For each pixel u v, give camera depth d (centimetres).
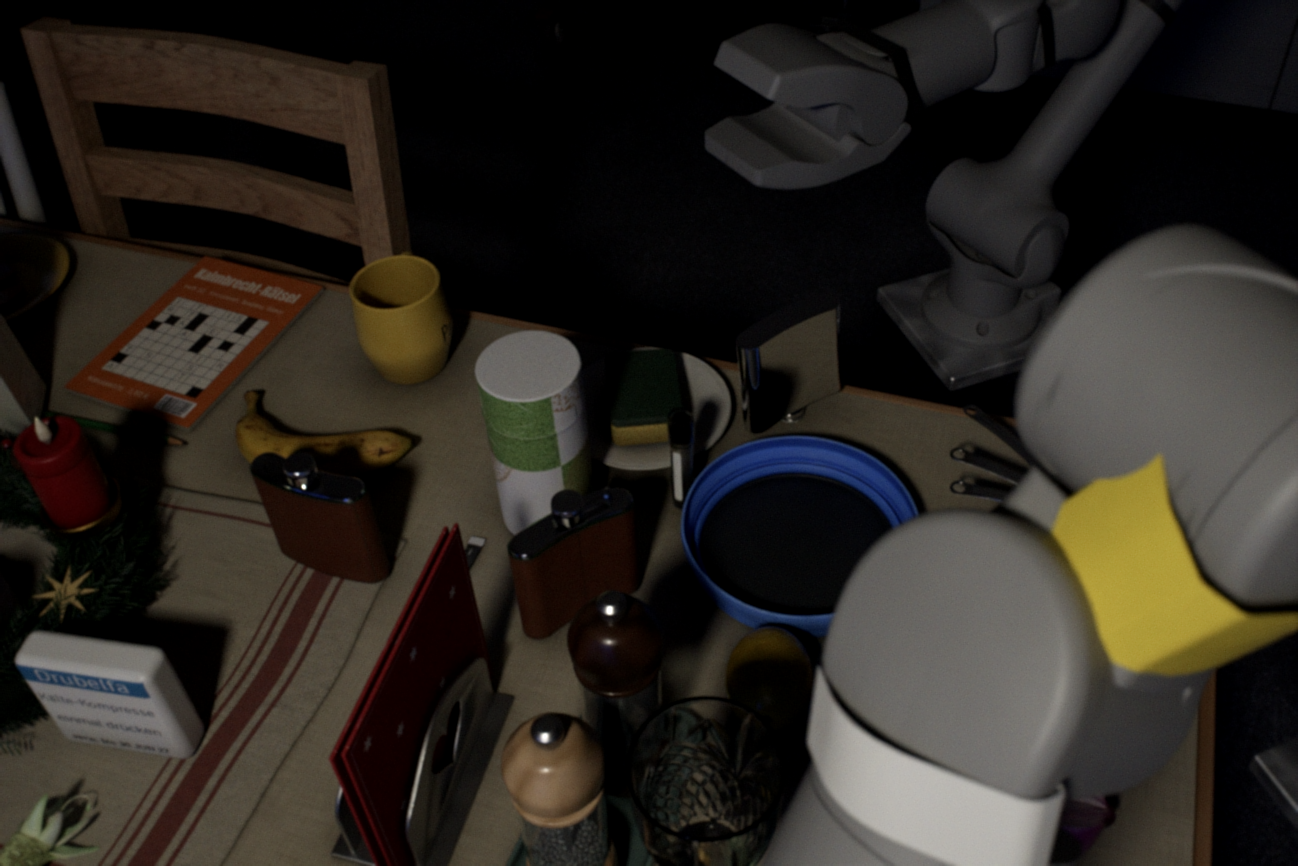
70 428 86.2
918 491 97.8
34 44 119.3
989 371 106.0
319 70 109.9
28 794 80.4
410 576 93.4
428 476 101.0
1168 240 25.9
